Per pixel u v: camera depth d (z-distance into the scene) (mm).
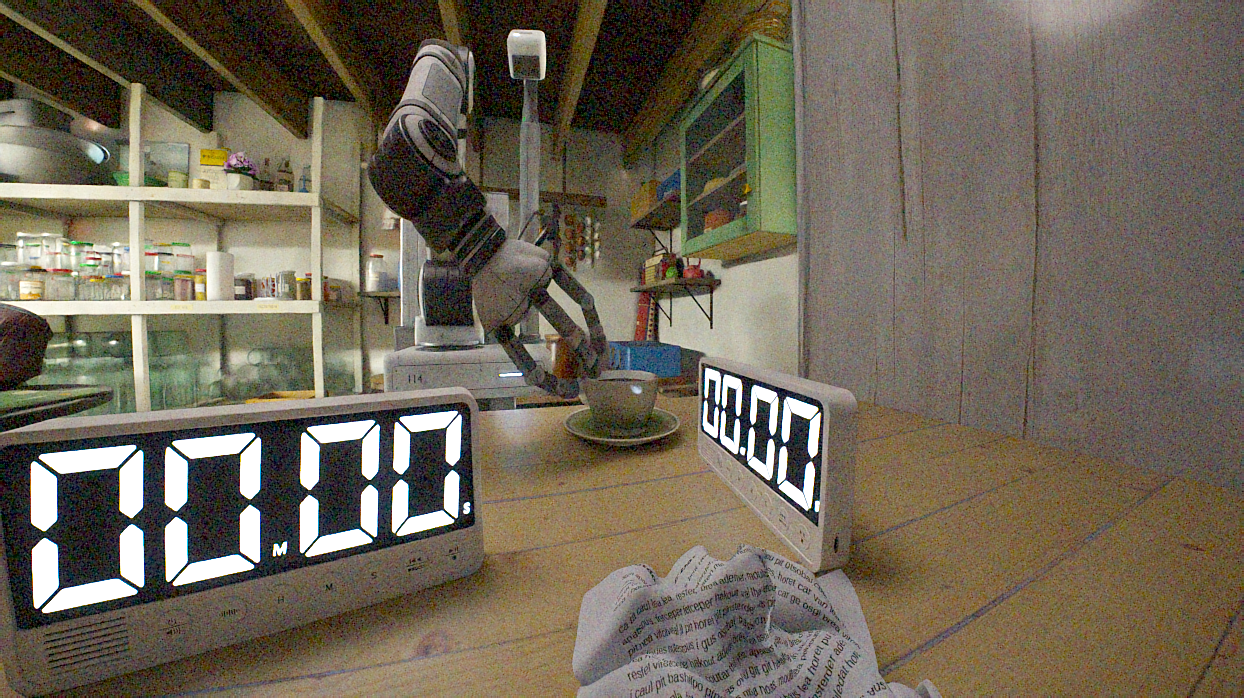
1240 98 233
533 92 872
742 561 140
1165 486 259
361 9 1467
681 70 1746
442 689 133
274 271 2039
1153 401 290
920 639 149
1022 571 184
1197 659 119
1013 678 126
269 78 1687
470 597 184
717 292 1963
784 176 1223
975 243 444
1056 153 357
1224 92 241
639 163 2773
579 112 2409
